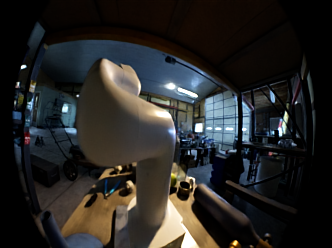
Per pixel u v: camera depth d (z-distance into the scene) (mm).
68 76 4268
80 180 907
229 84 904
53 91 2558
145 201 113
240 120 1028
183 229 106
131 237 81
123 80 199
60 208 334
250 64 534
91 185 945
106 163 56
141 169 121
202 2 277
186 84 6493
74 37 330
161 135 105
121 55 4002
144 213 112
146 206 112
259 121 2798
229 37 420
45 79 2812
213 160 1659
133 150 71
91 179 1070
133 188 290
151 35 548
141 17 420
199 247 106
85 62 3736
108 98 54
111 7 304
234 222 107
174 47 616
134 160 82
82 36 360
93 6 240
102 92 53
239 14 236
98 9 282
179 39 593
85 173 1130
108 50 3510
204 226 160
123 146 61
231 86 924
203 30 458
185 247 105
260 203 196
